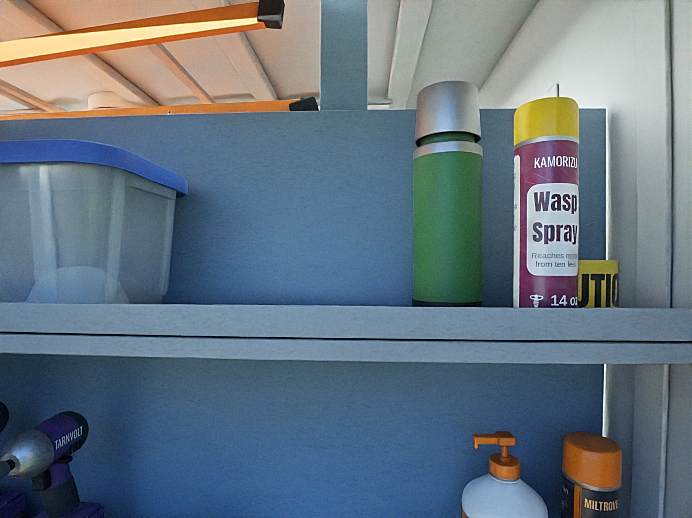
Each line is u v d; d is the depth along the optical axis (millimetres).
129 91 1290
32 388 671
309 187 642
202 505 657
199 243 652
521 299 425
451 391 633
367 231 638
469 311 364
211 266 652
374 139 635
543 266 407
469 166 487
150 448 660
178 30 762
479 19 951
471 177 488
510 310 362
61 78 1253
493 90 1198
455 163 484
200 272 653
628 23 574
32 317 387
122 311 382
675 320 354
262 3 736
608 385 625
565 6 758
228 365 652
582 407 622
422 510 637
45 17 924
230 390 652
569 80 748
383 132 635
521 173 425
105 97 1354
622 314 357
